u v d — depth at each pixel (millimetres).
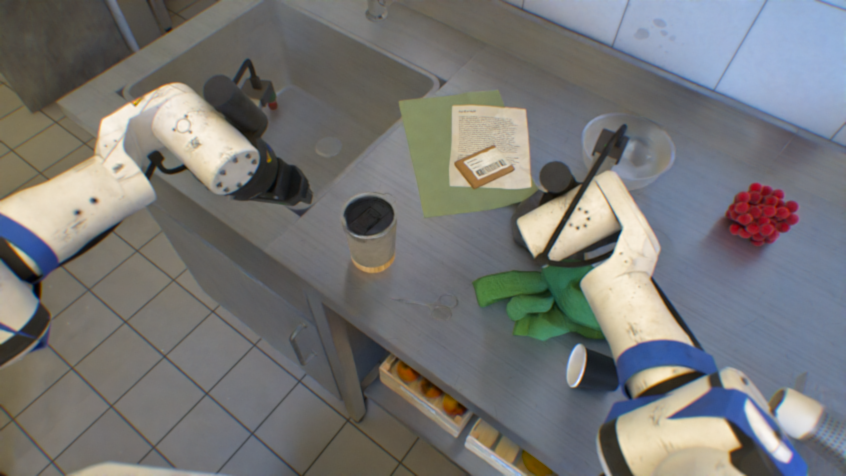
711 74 971
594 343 828
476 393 785
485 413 774
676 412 441
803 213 965
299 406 1674
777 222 913
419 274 891
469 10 1179
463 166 1012
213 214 954
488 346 824
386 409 1453
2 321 458
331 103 1453
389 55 1191
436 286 879
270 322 1405
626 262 544
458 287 879
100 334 1798
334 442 1617
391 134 1062
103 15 2374
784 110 936
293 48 1391
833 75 855
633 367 497
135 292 1884
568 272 822
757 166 1016
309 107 1463
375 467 1580
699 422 425
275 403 1678
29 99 2305
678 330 511
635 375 503
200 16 1260
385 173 1008
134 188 539
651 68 1021
